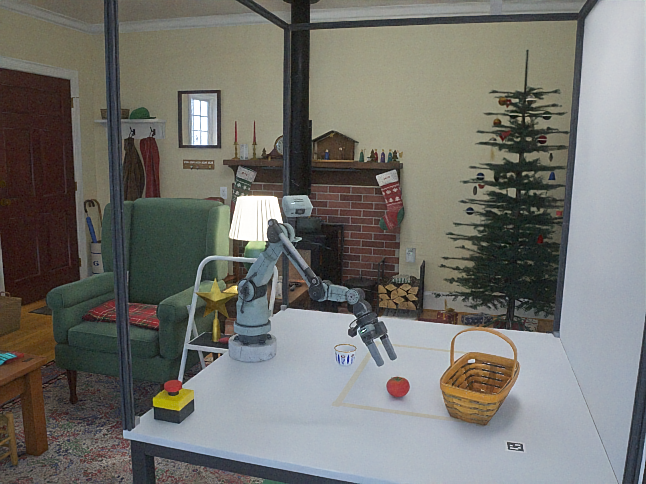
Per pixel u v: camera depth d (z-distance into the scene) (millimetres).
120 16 4875
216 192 5178
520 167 3743
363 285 4605
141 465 1178
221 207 3102
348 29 4618
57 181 4991
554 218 4014
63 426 2651
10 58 4336
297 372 1501
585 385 1355
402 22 1821
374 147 4715
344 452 1100
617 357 1076
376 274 4854
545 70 4258
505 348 1710
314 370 1517
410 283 4473
